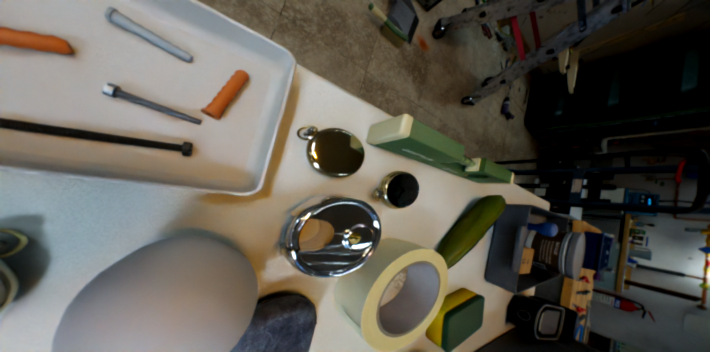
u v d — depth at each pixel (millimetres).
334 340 177
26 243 83
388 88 1146
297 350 135
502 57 1938
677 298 2001
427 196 239
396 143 171
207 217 119
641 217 2305
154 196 106
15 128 77
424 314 188
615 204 1101
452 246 240
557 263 395
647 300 2122
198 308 70
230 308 79
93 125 90
